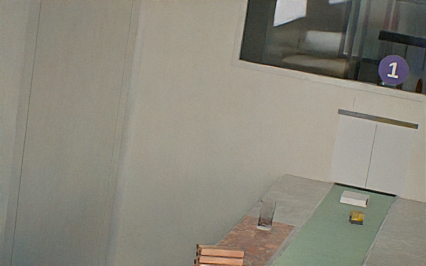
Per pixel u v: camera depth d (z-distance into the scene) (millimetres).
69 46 4904
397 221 5136
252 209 4979
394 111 5524
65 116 5028
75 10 4885
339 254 4520
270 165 5735
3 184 4024
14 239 4732
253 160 5754
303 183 5564
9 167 4046
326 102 5604
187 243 5927
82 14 4977
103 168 5692
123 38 5587
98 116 5460
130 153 5920
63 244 5337
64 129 5049
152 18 5759
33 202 4859
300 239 4641
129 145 5913
